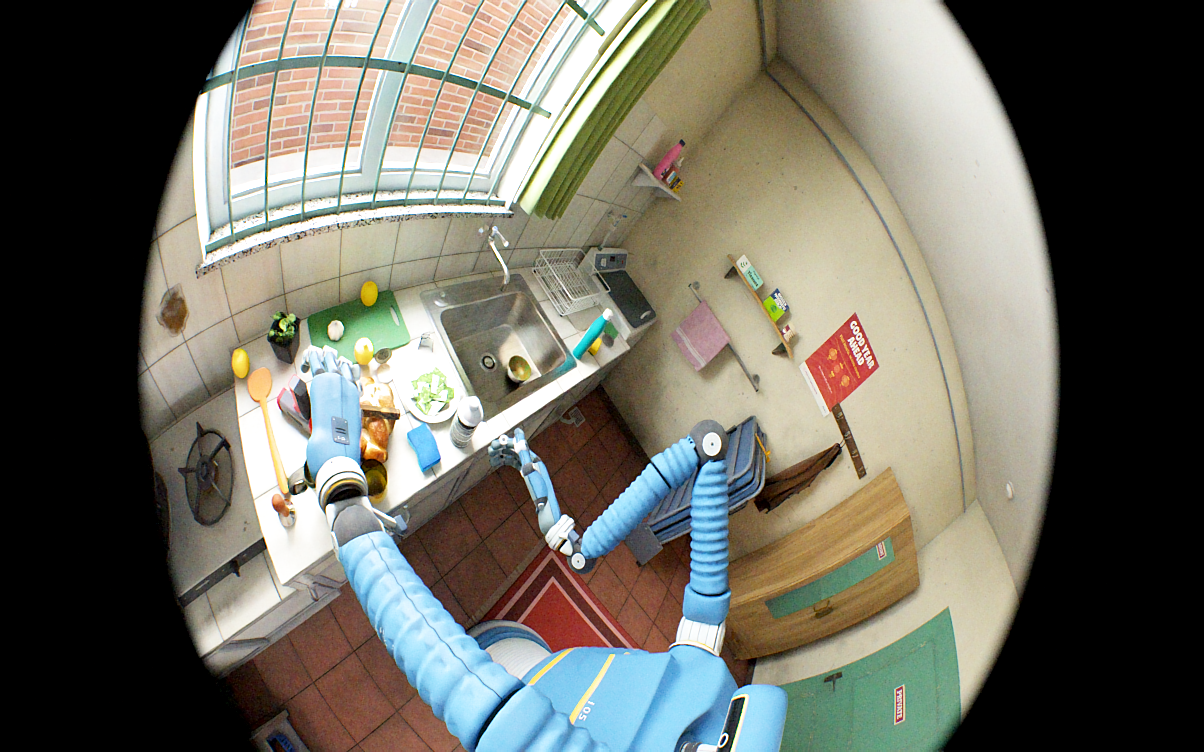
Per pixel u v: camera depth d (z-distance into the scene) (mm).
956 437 892
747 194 1550
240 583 195
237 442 301
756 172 1472
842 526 1436
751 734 233
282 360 463
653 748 328
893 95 456
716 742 336
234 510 236
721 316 1870
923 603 812
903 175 738
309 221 423
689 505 1594
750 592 1761
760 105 1300
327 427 300
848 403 1481
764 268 1626
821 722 855
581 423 2291
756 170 1468
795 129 1232
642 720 379
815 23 572
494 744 116
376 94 414
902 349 1164
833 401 1542
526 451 738
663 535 1760
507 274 991
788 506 1881
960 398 861
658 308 2106
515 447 737
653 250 2007
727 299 1817
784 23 766
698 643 533
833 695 951
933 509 1069
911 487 1216
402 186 693
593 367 1376
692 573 635
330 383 332
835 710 839
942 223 580
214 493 190
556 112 807
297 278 472
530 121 867
